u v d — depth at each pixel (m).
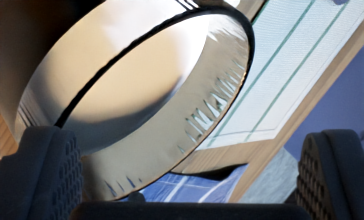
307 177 0.157
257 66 0.485
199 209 0.090
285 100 0.555
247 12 0.436
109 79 0.228
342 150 0.148
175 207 0.090
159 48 0.235
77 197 0.171
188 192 0.544
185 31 0.239
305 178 0.161
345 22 0.535
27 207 0.133
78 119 0.231
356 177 0.140
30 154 0.148
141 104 0.251
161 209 0.090
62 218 0.149
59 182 0.147
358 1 0.526
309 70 0.548
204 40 0.249
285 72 0.522
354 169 0.142
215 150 0.538
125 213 0.089
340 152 0.148
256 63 0.481
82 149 0.244
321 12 0.498
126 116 0.249
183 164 0.516
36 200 0.136
